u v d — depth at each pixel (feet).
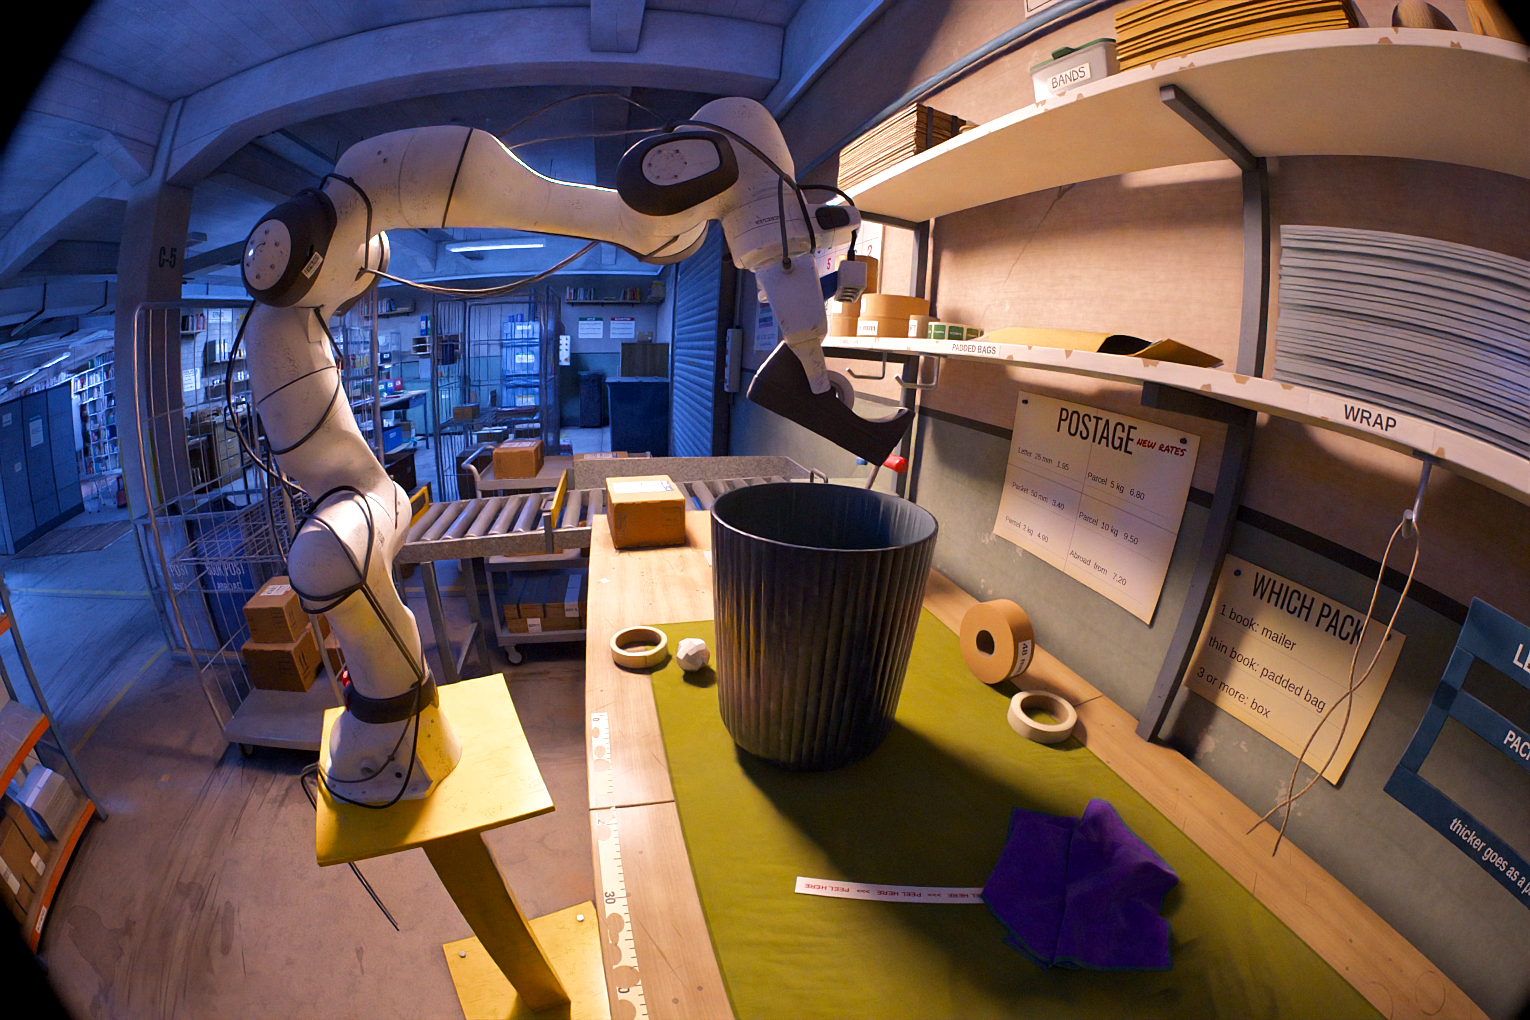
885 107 4.057
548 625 7.338
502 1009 2.566
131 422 4.590
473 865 2.111
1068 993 1.036
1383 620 1.171
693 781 1.931
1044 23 2.155
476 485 6.197
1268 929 1.013
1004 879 1.466
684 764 2.018
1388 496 1.159
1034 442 3.163
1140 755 2.076
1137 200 2.131
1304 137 0.971
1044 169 2.248
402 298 23.016
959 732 2.304
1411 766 0.558
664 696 2.441
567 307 26.610
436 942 2.971
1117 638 2.581
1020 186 2.593
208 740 3.841
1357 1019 0.451
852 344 3.295
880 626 1.724
